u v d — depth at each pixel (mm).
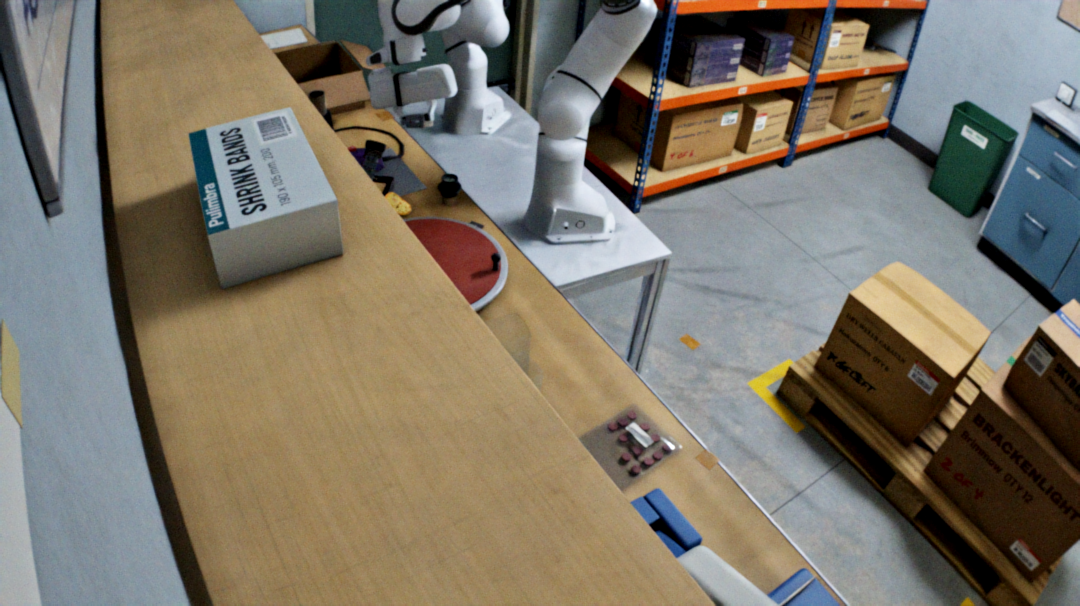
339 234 645
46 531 190
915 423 1963
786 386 2301
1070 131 2419
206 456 482
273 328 585
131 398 523
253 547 434
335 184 751
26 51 322
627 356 1917
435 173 1551
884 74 3647
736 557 912
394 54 1412
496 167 1880
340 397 537
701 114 2990
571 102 1379
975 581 1777
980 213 3478
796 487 2069
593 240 1662
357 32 2512
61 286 362
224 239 583
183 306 595
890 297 2031
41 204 354
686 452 1043
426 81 1451
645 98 2728
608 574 445
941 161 3411
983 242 3159
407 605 417
